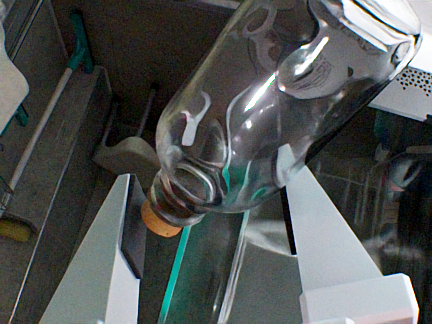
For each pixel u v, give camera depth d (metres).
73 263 0.152
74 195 1.913
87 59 1.793
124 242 0.158
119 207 0.167
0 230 1.580
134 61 1.809
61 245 1.892
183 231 1.182
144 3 1.510
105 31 1.685
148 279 2.036
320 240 0.138
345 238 0.137
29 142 1.584
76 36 1.668
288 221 0.149
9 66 1.118
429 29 0.791
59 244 1.865
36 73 1.661
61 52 1.826
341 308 0.117
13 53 1.348
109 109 2.104
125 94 2.038
